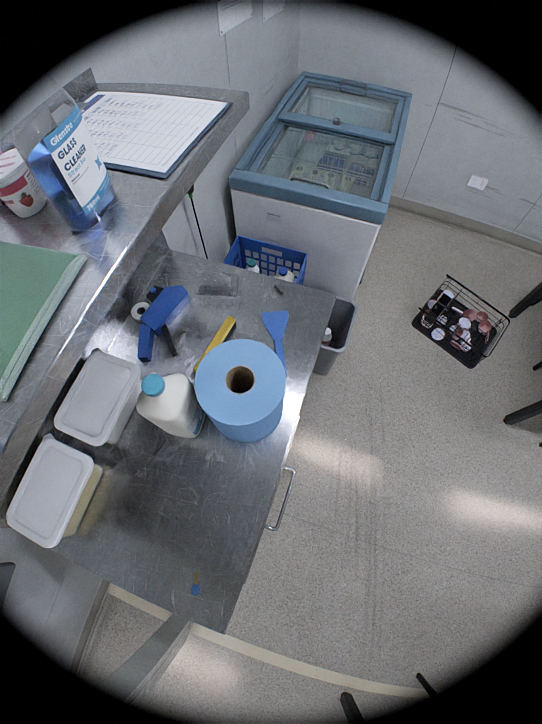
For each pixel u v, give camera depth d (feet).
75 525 2.298
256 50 3.876
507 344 6.261
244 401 2.075
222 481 2.497
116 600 4.526
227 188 4.624
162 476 2.512
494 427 5.580
